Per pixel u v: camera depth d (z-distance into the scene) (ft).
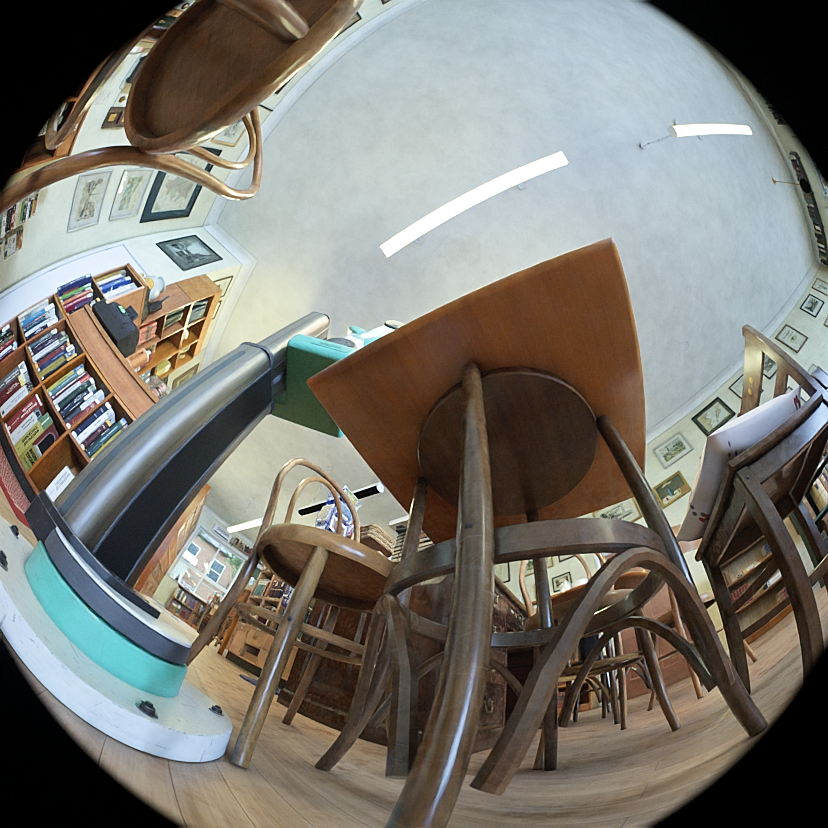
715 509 1.124
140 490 0.993
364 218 8.896
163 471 1.179
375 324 11.225
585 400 1.739
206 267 8.131
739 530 1.172
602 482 2.220
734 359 8.390
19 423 1.182
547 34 2.819
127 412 3.158
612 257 1.280
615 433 1.635
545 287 1.480
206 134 0.487
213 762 0.271
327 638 1.211
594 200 7.071
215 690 1.376
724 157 3.228
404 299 10.494
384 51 4.519
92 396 2.686
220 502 22.191
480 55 4.331
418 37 3.969
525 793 0.423
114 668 0.285
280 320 11.632
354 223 9.035
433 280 9.930
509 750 0.240
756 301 6.343
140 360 3.752
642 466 2.057
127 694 0.230
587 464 2.014
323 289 10.642
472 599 0.582
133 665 0.370
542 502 2.311
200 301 7.512
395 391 2.033
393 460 2.409
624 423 1.867
